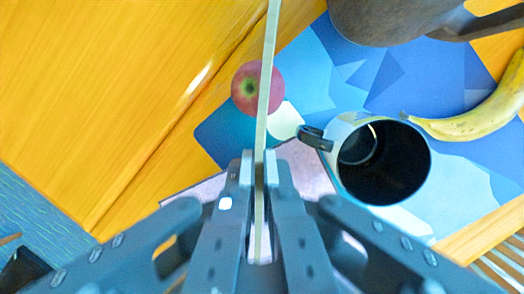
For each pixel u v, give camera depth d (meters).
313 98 0.337
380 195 0.253
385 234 0.078
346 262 0.091
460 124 0.298
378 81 0.324
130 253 0.072
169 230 0.081
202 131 0.365
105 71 0.363
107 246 0.074
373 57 0.318
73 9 0.348
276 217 0.085
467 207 0.348
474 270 0.657
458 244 0.365
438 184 0.345
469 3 0.296
